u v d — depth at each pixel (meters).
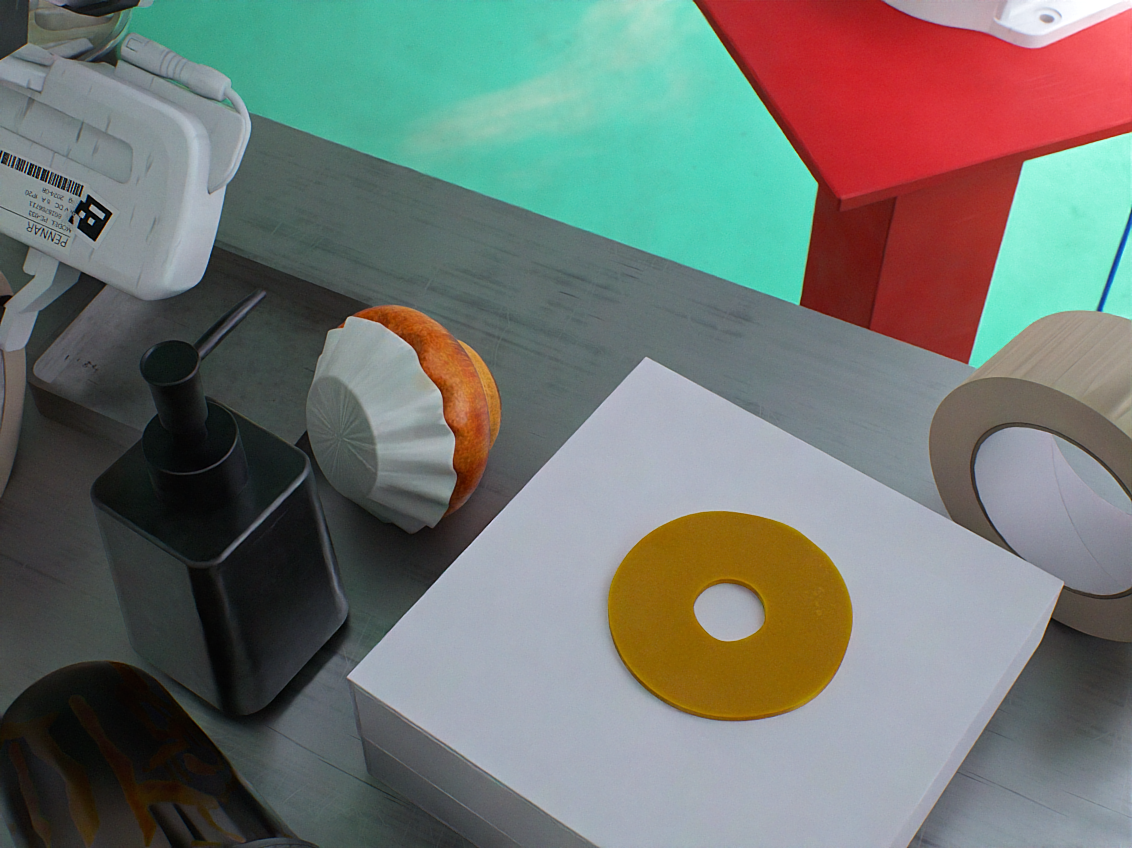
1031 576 0.612
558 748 0.569
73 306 0.805
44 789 0.571
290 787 0.648
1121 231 2.052
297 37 2.288
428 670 0.588
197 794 0.559
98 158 0.662
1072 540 0.691
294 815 0.640
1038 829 0.636
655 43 2.278
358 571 0.710
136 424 0.731
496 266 0.820
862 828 0.551
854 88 1.002
